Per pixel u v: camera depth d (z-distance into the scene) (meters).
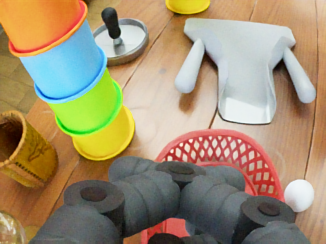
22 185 0.350
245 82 0.399
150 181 0.078
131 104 0.405
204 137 0.317
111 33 0.445
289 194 0.274
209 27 0.477
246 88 0.393
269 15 0.492
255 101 0.379
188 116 0.382
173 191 0.079
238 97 0.386
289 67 0.374
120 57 0.436
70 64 0.217
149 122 0.384
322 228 0.270
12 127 0.331
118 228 0.064
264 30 0.462
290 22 0.477
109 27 0.431
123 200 0.065
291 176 0.316
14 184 0.352
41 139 0.332
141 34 0.479
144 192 0.073
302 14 0.491
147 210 0.071
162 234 0.105
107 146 0.342
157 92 0.411
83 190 0.066
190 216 0.077
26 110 1.405
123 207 0.066
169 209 0.077
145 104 0.402
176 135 0.368
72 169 0.358
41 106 0.427
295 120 0.358
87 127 0.295
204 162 0.334
